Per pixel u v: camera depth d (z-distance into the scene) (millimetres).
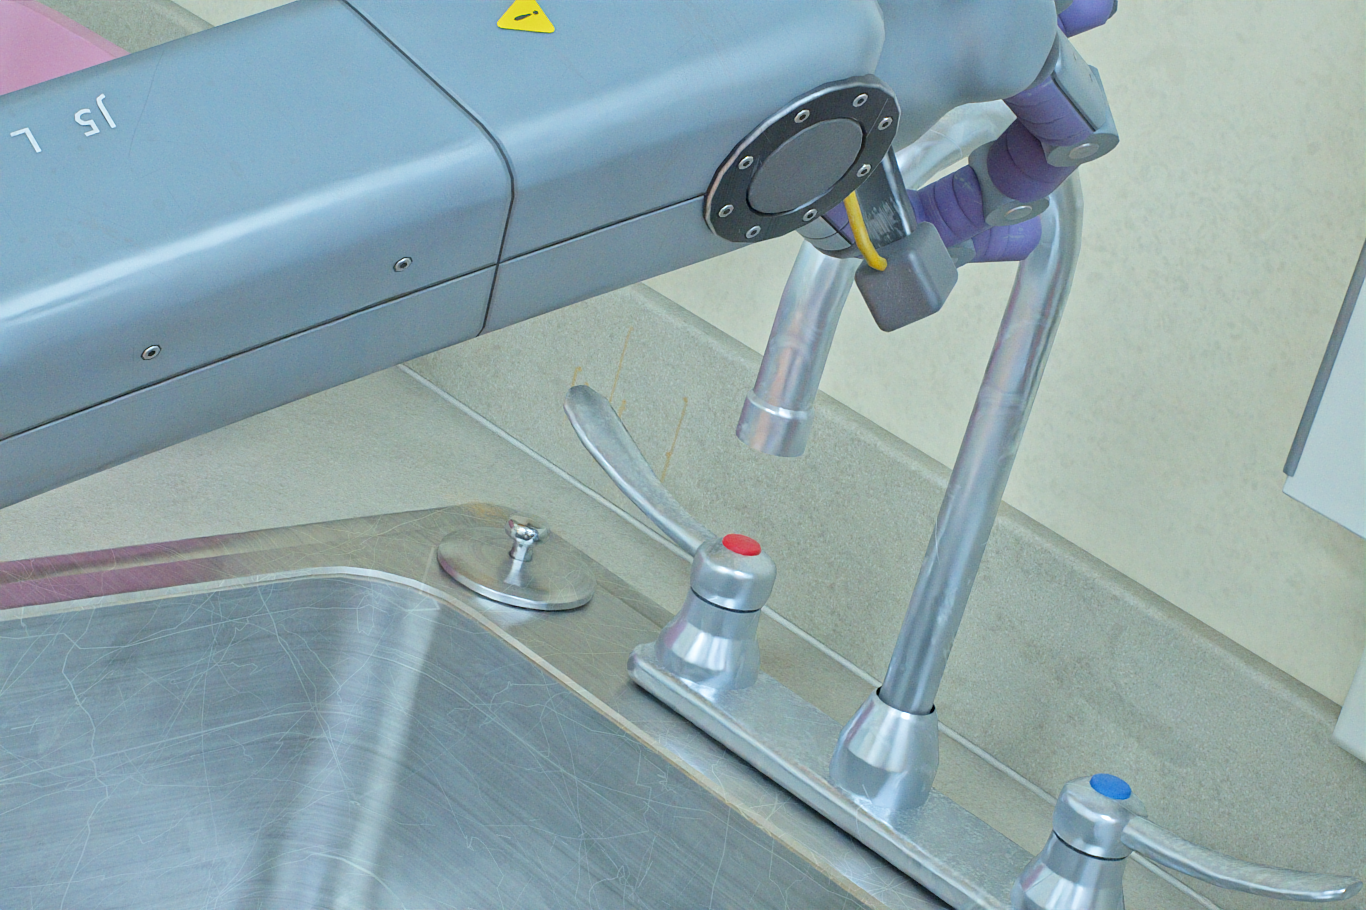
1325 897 1180
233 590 1380
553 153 645
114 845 1386
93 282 603
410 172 631
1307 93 1312
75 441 631
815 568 1488
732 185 682
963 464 1279
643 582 1501
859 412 1487
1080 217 1237
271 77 637
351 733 1444
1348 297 1187
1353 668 1320
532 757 1394
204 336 626
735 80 661
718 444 1522
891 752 1310
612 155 653
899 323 809
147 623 1351
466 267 657
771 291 1517
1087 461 1403
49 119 621
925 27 814
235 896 1451
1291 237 1323
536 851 1394
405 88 642
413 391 1639
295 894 1465
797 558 1495
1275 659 1346
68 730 1342
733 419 1514
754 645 1385
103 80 630
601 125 649
